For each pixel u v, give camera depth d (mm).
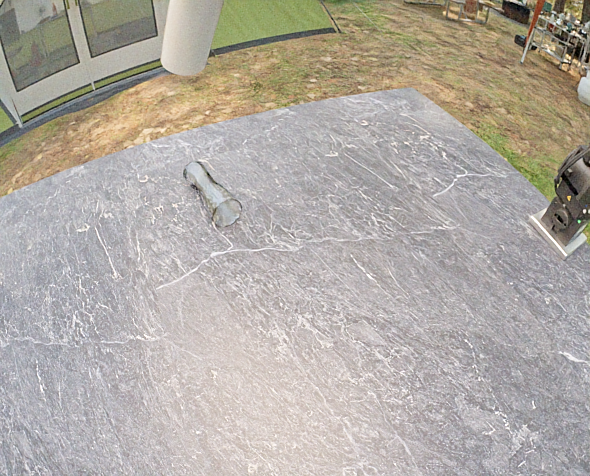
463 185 707
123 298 524
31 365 433
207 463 368
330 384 440
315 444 387
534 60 3973
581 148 473
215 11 343
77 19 2240
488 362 448
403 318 503
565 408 379
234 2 3119
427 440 382
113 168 750
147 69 2993
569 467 312
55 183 725
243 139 810
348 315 509
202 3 320
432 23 4552
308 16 3541
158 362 456
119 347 468
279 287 542
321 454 379
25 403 389
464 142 822
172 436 389
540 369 430
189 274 557
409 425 398
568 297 511
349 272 560
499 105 2669
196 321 501
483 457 356
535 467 329
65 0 2040
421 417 404
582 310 490
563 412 376
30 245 596
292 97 2553
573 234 542
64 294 524
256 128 842
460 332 483
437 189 696
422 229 621
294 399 427
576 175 486
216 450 380
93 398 412
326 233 614
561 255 568
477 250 588
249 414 413
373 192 686
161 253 585
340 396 429
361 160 755
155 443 380
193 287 541
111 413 401
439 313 507
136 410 408
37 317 491
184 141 811
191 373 448
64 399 405
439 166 749
